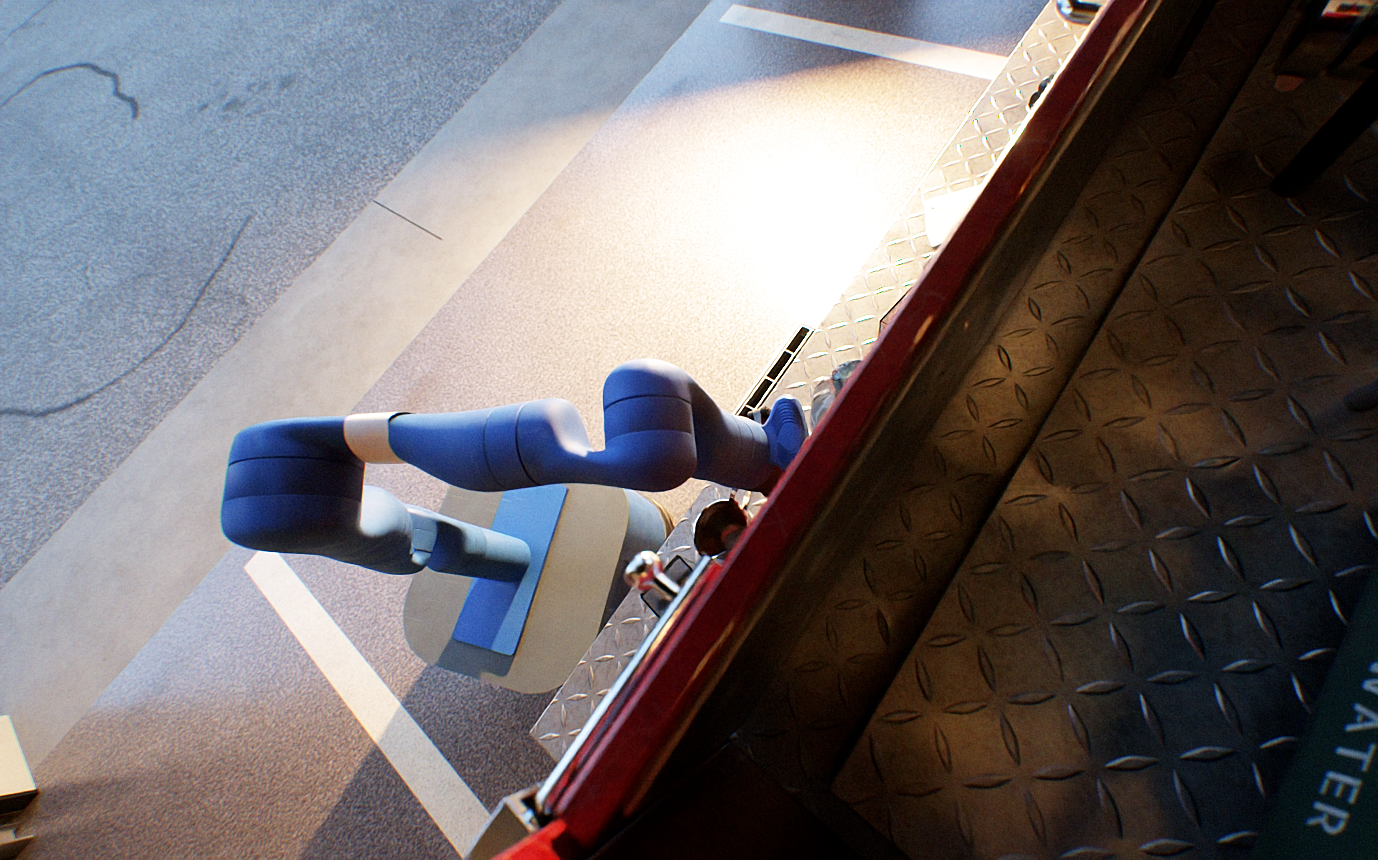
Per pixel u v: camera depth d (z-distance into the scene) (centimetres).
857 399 24.1
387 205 213.9
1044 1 171.4
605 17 226.7
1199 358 41.6
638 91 203.1
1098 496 39.7
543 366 164.5
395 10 273.8
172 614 162.9
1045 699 35.9
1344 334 39.8
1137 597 36.8
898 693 38.0
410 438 40.5
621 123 198.5
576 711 73.8
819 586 37.6
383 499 59.8
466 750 126.9
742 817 33.1
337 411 178.2
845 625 46.0
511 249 187.3
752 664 29.1
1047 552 39.1
